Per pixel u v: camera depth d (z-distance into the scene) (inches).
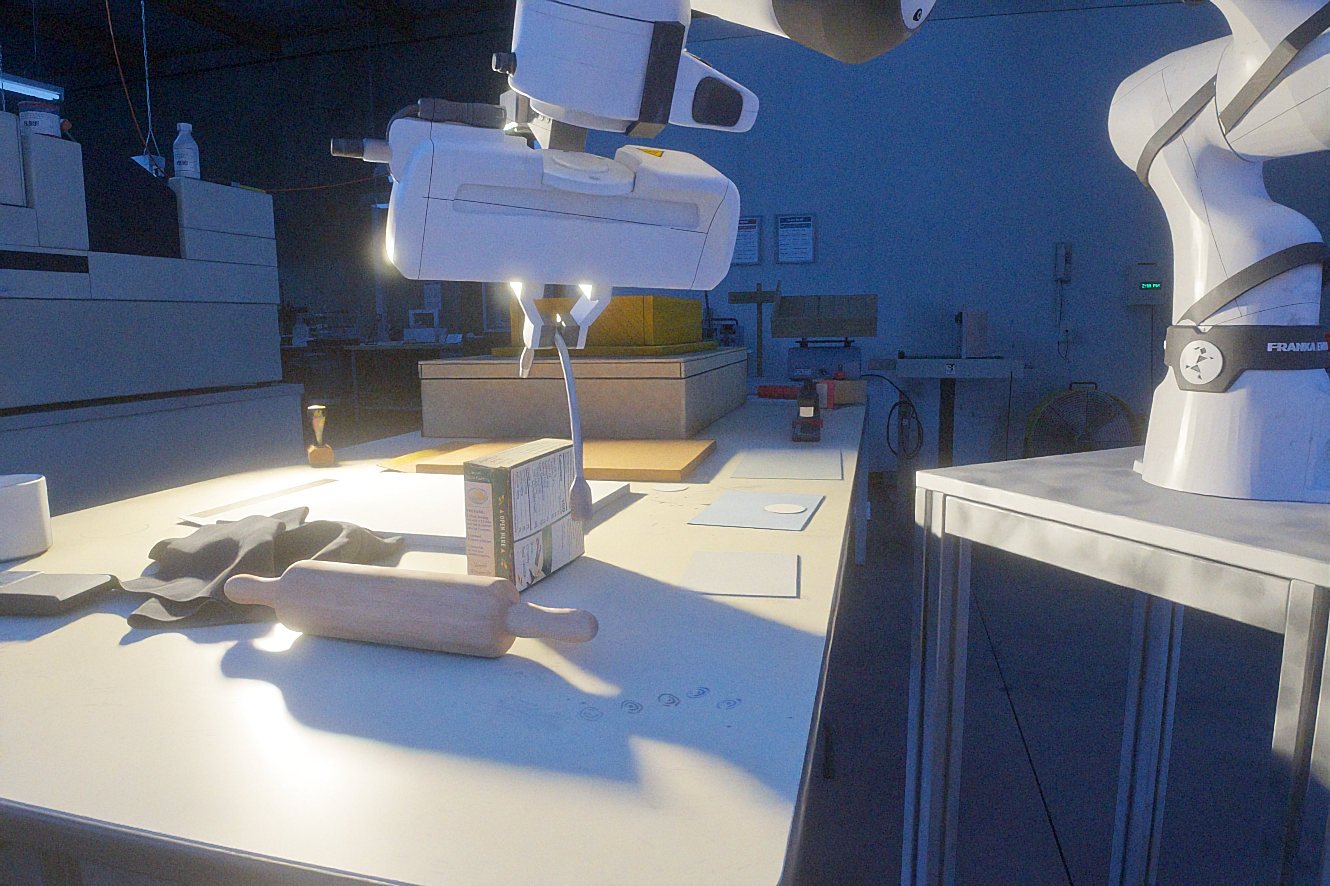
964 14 189.03
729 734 13.75
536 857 10.55
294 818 11.40
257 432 92.05
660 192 18.02
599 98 15.60
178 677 16.17
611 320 54.77
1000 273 195.78
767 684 15.67
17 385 65.16
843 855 64.05
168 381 80.12
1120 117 28.93
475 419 51.70
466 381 51.49
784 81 201.88
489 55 475.95
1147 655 38.34
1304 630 19.34
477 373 51.24
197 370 83.67
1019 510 27.32
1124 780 39.52
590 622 16.35
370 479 35.75
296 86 509.71
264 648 17.70
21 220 64.82
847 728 84.75
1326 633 19.12
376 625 17.11
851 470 38.52
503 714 14.58
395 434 333.26
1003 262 195.27
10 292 64.17
